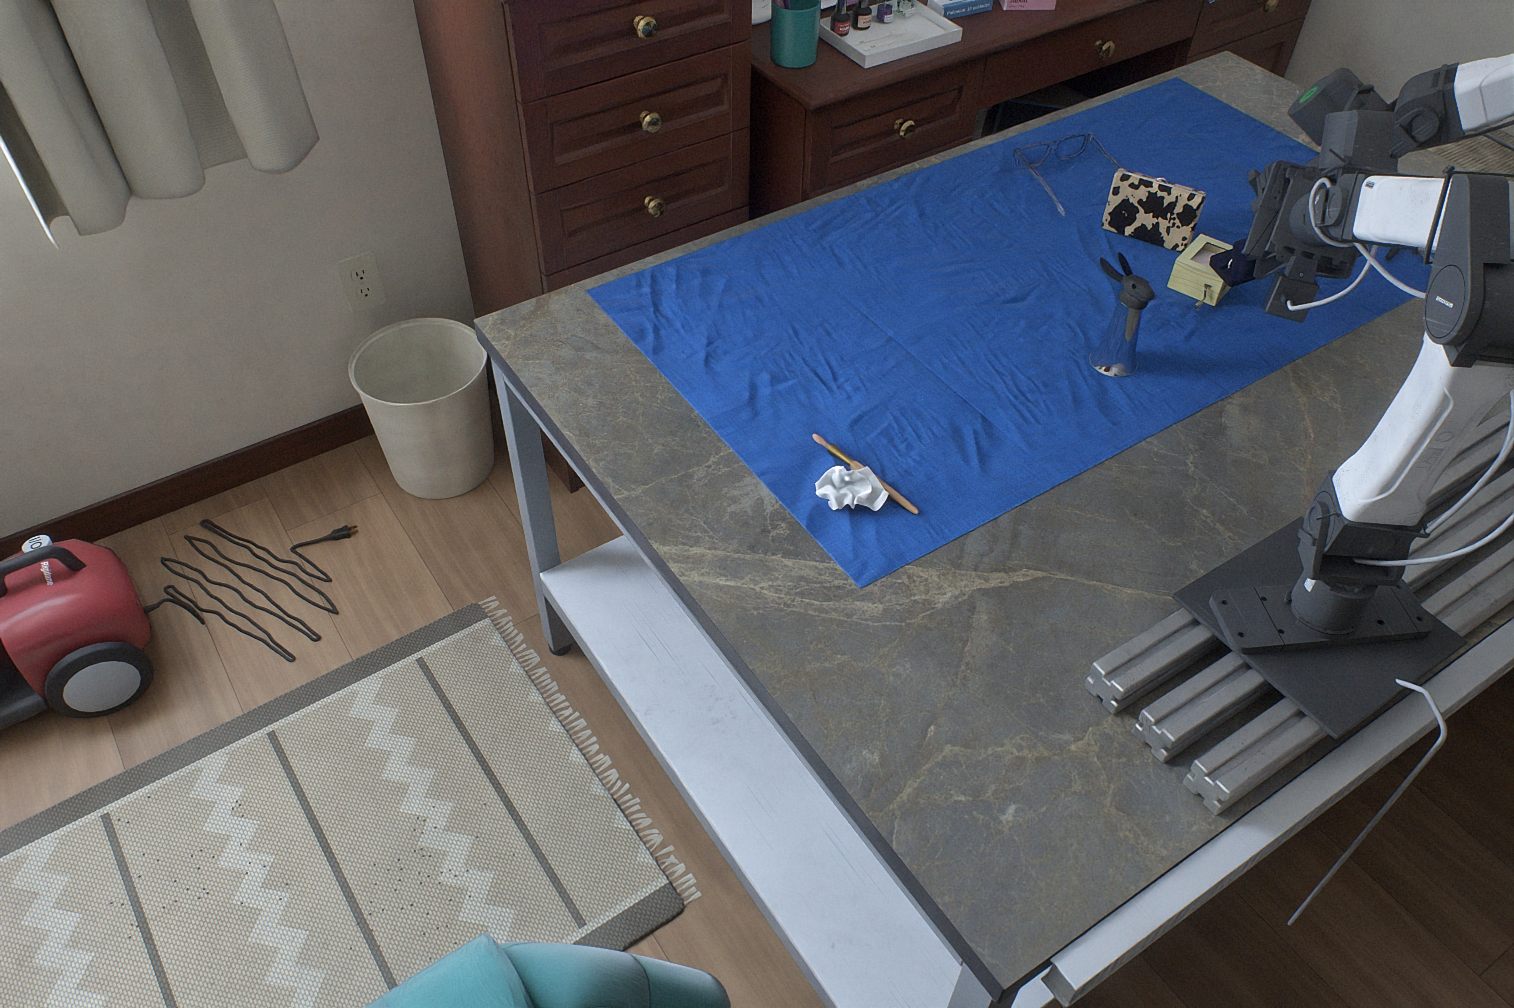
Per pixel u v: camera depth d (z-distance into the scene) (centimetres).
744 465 133.5
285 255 204.5
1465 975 164.3
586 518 223.1
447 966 108.7
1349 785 108.2
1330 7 245.7
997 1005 100.6
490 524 221.8
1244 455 135.5
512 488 228.4
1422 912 170.6
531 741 188.3
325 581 211.3
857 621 118.1
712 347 148.0
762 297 155.4
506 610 207.4
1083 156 181.3
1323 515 104.9
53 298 186.8
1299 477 133.0
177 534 219.2
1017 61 204.3
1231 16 232.1
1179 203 158.7
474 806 180.2
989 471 133.1
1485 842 178.4
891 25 199.2
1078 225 168.0
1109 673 109.7
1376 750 108.6
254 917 167.7
